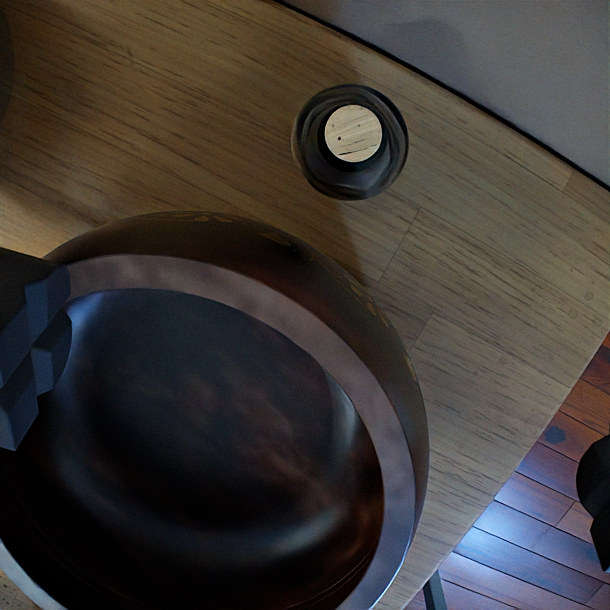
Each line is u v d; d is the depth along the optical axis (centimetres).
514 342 24.8
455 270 24.3
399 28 18.6
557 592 115.8
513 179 23.1
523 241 23.7
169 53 22.9
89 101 23.6
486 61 17.1
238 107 23.3
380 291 24.8
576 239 23.5
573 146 20.7
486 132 22.7
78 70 23.3
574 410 104.4
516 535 112.5
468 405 25.7
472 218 23.6
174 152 24.0
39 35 23.0
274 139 23.5
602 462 6.7
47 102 23.8
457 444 26.3
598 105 15.1
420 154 23.2
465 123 22.7
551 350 24.8
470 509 27.1
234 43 22.6
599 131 17.2
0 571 31.0
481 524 112.3
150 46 22.9
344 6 19.2
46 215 25.1
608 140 17.4
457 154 23.0
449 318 24.8
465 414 25.9
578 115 16.9
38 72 23.5
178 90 23.3
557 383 25.1
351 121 13.5
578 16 10.8
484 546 113.7
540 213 23.3
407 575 28.4
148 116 23.6
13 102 23.9
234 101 23.2
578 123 17.7
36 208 25.0
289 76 22.8
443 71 21.0
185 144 23.8
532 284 24.1
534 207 23.3
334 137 13.7
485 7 13.1
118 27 22.7
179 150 23.9
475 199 23.4
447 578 116.5
